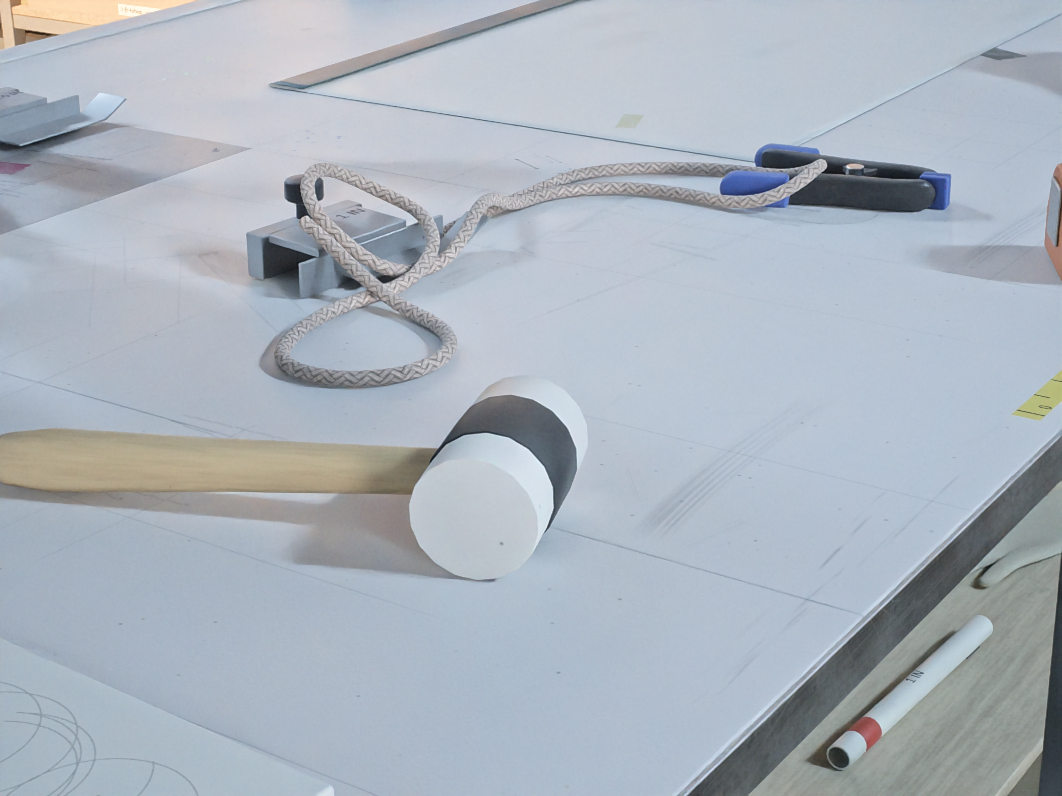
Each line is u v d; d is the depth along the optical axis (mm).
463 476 860
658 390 1081
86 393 1092
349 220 1279
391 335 1167
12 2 5513
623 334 1162
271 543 916
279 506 953
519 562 869
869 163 1411
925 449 1001
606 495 958
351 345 1153
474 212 1303
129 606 862
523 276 1262
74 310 1218
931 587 899
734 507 943
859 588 865
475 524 867
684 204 1402
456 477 861
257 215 1396
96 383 1105
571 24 1976
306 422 1048
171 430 1041
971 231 1332
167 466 940
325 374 1090
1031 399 1058
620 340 1153
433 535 875
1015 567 2139
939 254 1288
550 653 817
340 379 1087
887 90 1698
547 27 1964
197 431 1040
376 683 798
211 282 1263
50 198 1444
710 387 1083
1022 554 2158
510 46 1887
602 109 1655
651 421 1041
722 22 1971
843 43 1872
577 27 1962
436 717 773
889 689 1929
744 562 890
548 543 911
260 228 1264
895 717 1852
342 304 1195
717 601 856
